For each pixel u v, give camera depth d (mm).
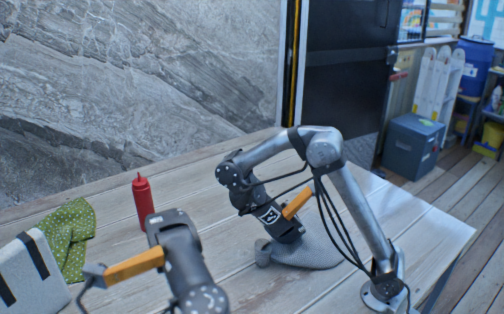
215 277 831
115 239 943
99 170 1216
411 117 2642
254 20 1384
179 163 1354
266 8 1396
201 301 401
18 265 584
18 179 1033
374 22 1934
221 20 1291
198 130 1429
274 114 1670
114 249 905
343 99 2074
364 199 664
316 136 636
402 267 690
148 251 479
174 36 1200
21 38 890
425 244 924
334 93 2015
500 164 2764
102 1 997
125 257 880
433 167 2688
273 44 1496
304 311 736
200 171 1301
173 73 1256
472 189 2410
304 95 1909
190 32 1232
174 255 482
